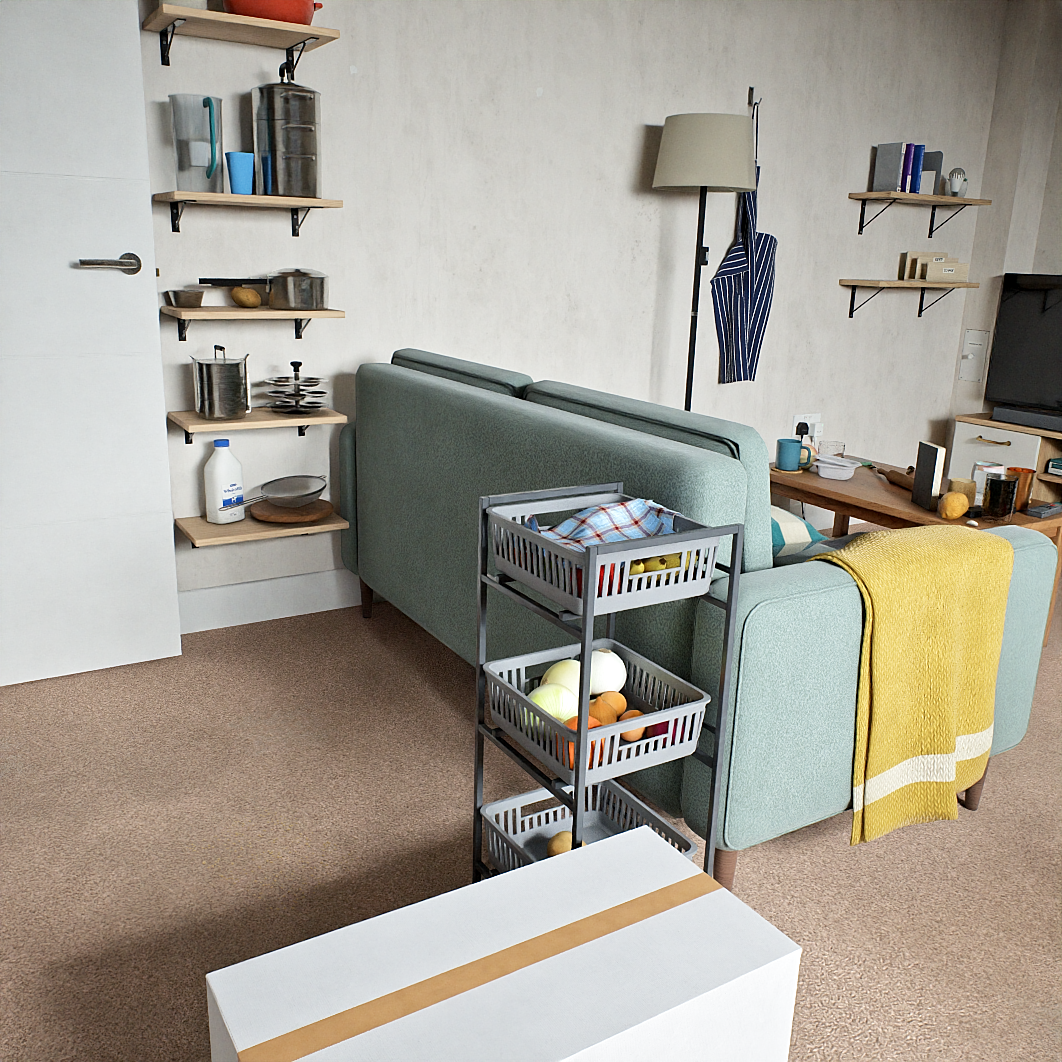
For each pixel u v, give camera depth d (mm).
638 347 3451
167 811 1956
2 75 2153
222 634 2846
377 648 2782
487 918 1210
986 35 3972
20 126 2193
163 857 1810
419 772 2132
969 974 1577
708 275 3534
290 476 2874
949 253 4175
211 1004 1089
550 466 1898
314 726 2320
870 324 4030
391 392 2505
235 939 1604
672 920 1217
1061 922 1710
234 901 1696
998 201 4119
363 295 2889
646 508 1572
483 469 2134
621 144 3217
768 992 1162
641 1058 1068
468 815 1976
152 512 2546
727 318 3594
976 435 4086
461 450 2216
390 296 2933
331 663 2672
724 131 2996
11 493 2363
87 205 2298
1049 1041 1446
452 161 2931
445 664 2689
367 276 2881
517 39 2944
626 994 1093
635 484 1675
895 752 1729
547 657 1656
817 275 3810
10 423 2325
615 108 3173
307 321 2731
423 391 2363
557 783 1432
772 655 1525
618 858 1338
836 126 3676
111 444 2453
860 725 1668
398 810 1986
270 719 2347
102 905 1675
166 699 2433
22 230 2243
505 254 3096
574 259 3230
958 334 4334
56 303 2314
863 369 4073
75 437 2406
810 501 3120
